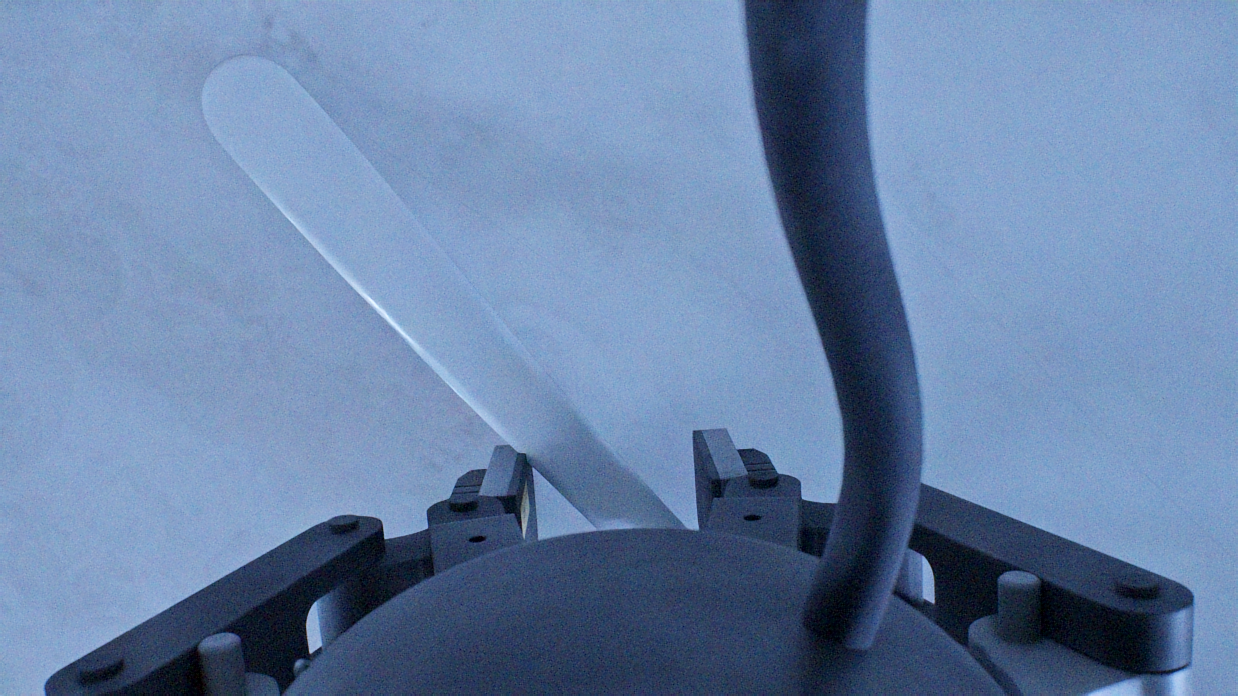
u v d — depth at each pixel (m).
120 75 0.229
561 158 0.228
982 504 0.225
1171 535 0.224
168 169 0.229
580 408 0.226
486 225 0.227
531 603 0.071
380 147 0.228
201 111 0.229
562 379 0.226
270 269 0.228
